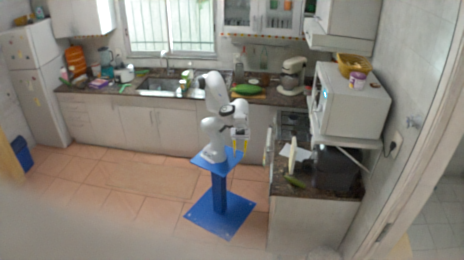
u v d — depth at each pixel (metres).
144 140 3.174
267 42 2.869
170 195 2.764
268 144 2.355
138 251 0.066
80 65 3.057
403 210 1.123
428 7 0.894
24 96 2.919
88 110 3.050
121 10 2.910
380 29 1.456
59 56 3.011
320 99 1.456
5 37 2.446
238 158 2.208
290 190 1.663
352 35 1.562
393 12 1.256
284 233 1.880
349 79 1.404
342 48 1.626
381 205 1.288
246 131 1.520
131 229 0.071
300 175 1.775
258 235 2.379
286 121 2.424
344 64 1.465
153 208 2.621
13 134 2.966
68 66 3.020
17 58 2.596
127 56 3.222
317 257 0.065
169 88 3.213
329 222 1.745
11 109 2.897
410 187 1.050
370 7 1.440
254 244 2.298
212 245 0.068
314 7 2.343
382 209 1.275
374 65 1.564
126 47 3.188
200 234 2.383
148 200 2.707
